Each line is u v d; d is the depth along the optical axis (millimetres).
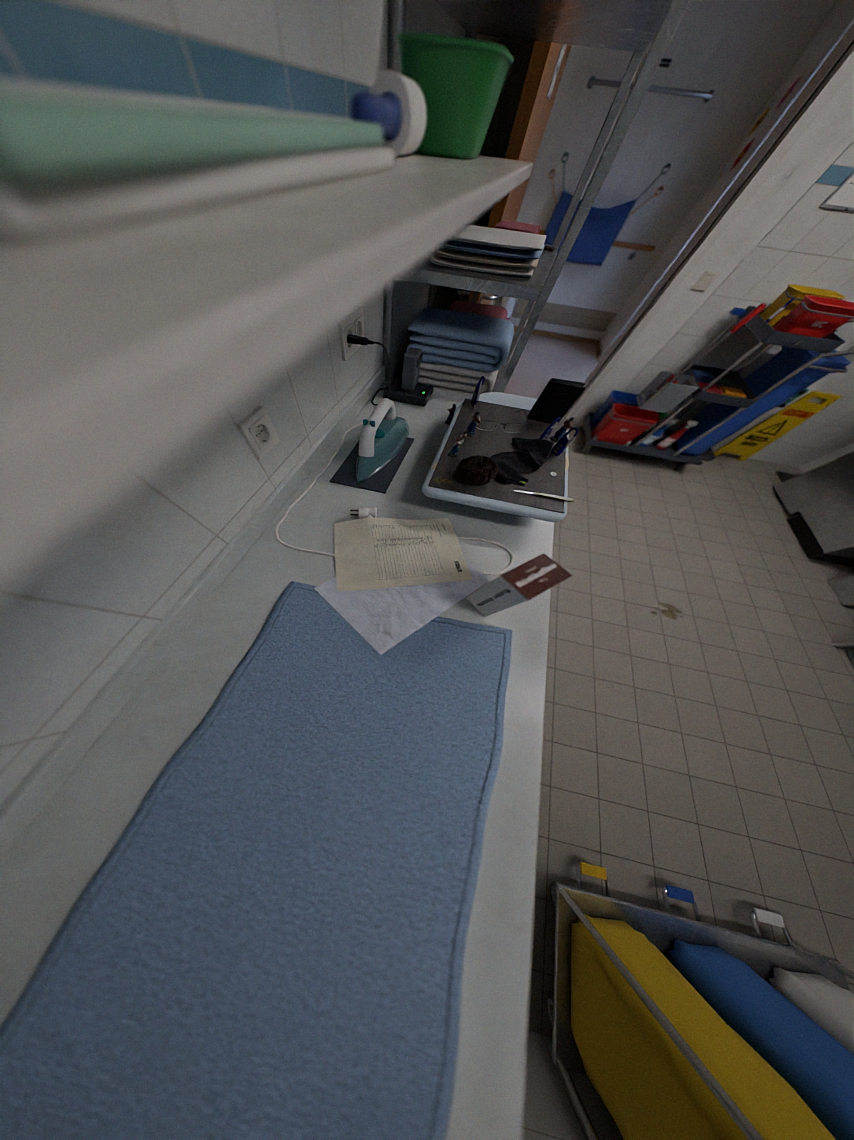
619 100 693
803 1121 473
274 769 373
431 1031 273
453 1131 249
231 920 302
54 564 274
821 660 1443
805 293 1346
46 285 58
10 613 256
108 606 340
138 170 87
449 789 374
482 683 448
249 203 120
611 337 3139
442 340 862
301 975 286
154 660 424
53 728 331
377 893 320
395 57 450
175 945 291
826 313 1255
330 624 484
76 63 186
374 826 350
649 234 2624
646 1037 584
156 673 428
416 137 323
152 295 59
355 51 387
